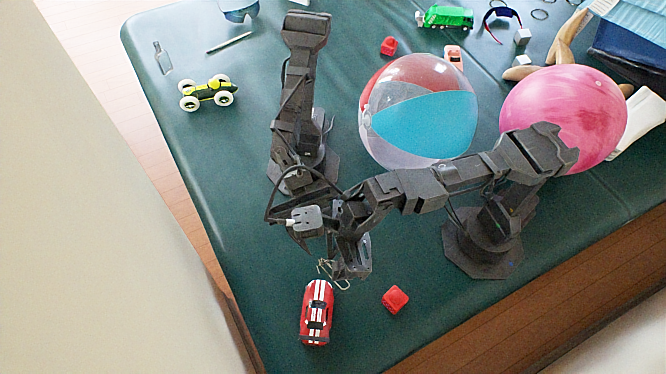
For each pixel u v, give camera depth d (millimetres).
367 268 676
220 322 915
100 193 380
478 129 1320
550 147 726
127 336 277
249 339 1458
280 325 992
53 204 254
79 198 311
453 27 1554
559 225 1148
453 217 1017
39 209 231
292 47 901
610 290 1582
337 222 679
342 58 1476
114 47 2205
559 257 1115
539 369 1342
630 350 881
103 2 2392
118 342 257
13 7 387
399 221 1144
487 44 1527
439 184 646
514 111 1102
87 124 466
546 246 1114
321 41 898
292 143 864
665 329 878
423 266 1077
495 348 1463
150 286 407
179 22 1554
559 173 724
